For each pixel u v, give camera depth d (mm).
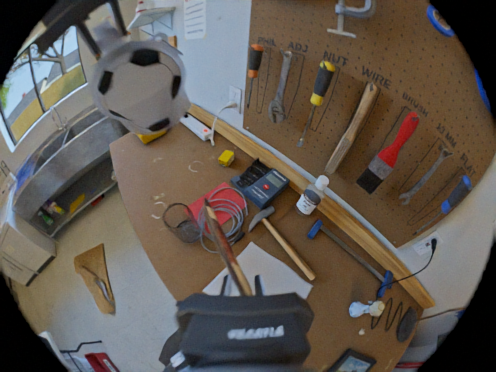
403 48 107
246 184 563
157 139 733
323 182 380
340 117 321
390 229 324
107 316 670
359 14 111
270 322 81
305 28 235
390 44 125
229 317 87
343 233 468
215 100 707
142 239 420
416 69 111
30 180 461
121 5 510
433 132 141
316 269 395
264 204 495
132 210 479
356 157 339
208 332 70
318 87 272
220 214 500
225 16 361
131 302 843
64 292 593
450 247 131
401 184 258
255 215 484
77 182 1314
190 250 420
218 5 336
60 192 1165
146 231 439
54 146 841
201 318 84
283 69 316
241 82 525
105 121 949
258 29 315
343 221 457
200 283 362
